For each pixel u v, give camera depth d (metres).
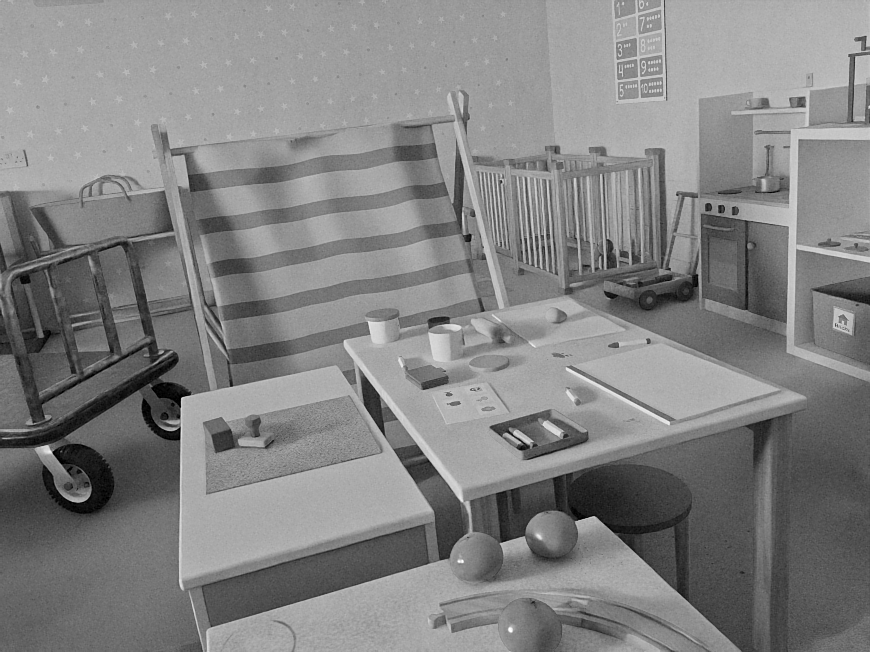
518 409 1.220
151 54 3.990
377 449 1.199
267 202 2.044
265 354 2.005
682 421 1.108
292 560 0.956
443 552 1.696
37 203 3.985
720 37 3.209
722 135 3.061
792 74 2.875
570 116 4.573
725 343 2.800
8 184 3.922
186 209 4.225
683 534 1.359
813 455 1.928
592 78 4.250
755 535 1.242
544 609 0.752
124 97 3.997
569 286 3.724
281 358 2.009
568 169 4.727
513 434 1.110
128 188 4.066
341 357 2.038
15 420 1.999
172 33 3.998
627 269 3.811
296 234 2.060
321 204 2.085
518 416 1.193
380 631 0.826
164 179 2.012
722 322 3.040
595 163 4.241
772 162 3.029
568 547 0.894
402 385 1.387
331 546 0.968
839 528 1.615
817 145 2.434
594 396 1.236
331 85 4.315
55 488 2.047
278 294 2.029
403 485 1.079
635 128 3.941
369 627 0.835
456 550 0.878
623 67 3.928
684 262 3.734
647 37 3.683
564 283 3.712
